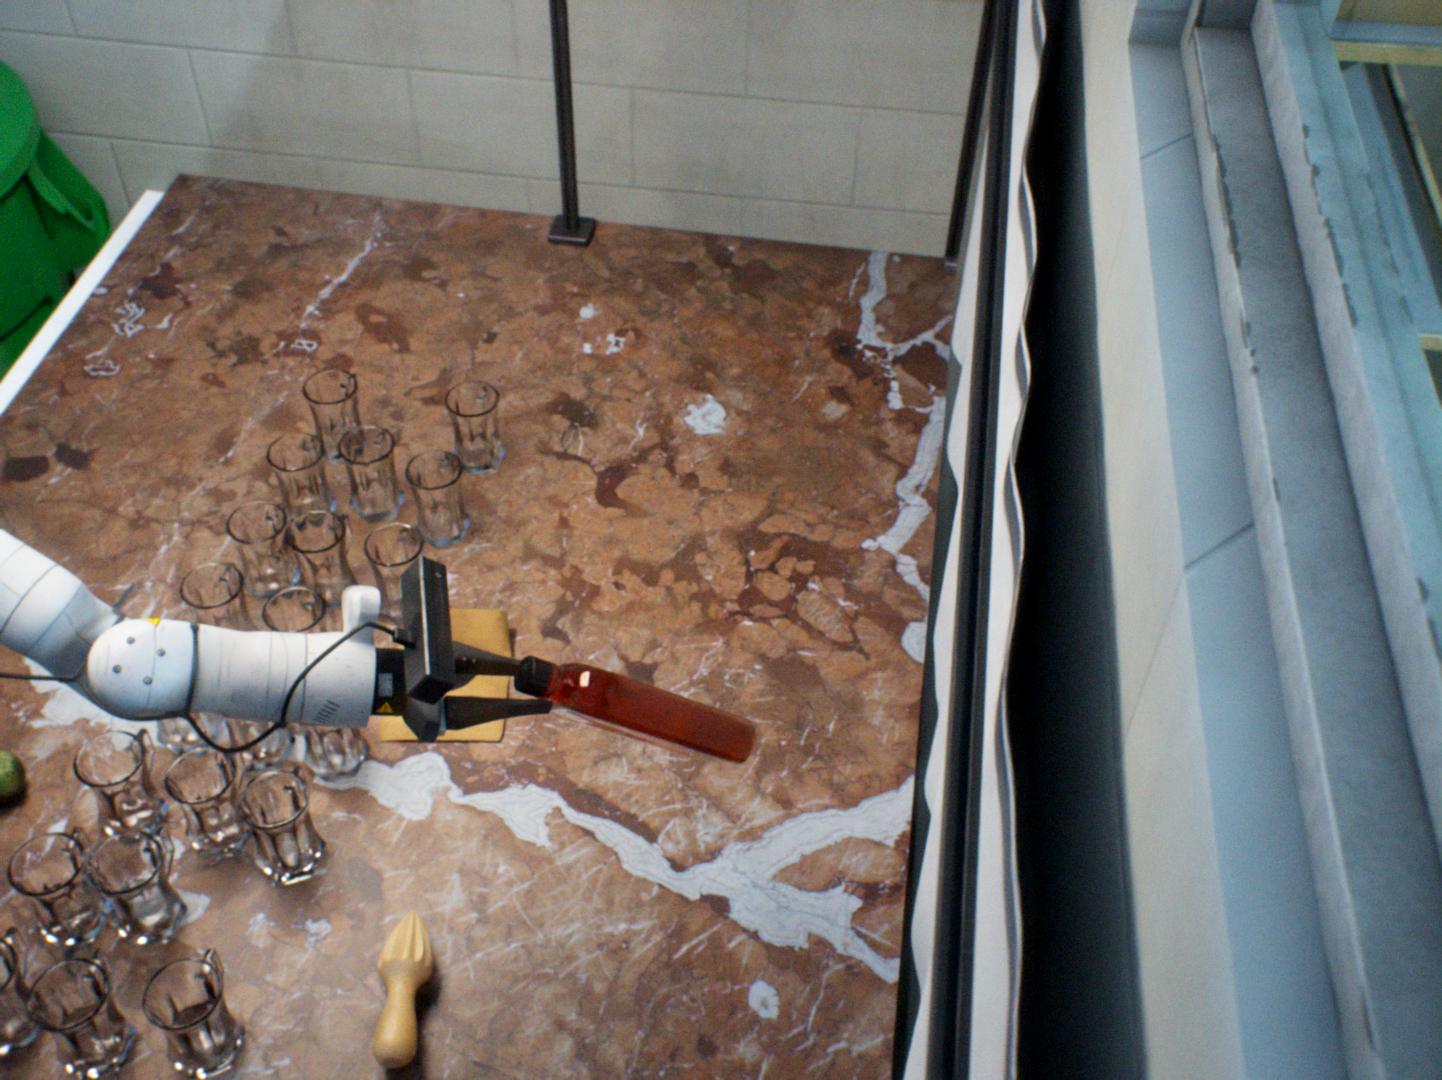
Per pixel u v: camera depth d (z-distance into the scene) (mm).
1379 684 722
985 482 1039
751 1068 1373
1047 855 1171
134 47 2776
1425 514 741
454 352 2076
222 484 1889
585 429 1971
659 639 1724
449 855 1523
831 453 1945
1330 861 666
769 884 1505
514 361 2065
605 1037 1392
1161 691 843
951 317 2146
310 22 2690
